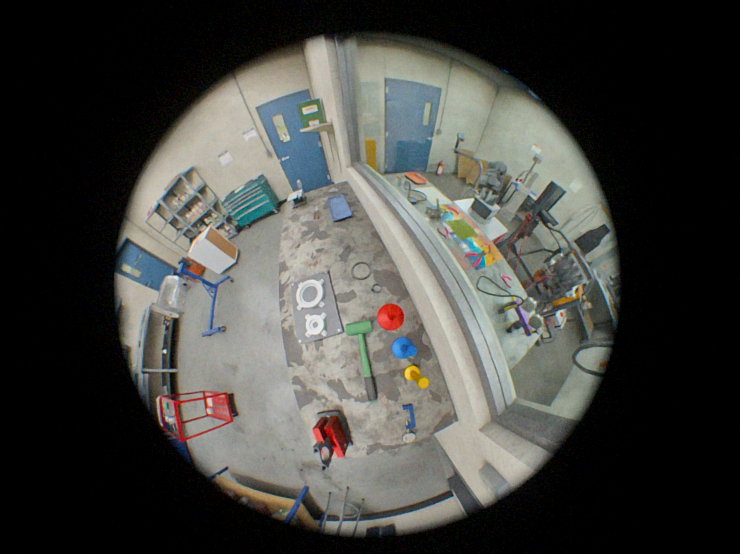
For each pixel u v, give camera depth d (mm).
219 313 1537
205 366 1136
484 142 1883
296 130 1383
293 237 782
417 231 475
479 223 881
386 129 1789
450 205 844
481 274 590
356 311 560
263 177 1825
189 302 1691
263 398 1041
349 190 980
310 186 2562
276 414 966
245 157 1361
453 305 374
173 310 723
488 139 1721
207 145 740
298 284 619
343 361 477
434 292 417
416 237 470
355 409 392
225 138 859
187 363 1103
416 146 2226
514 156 1416
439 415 350
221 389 1016
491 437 153
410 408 372
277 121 5054
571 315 977
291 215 900
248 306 1563
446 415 346
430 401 383
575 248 447
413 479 559
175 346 1217
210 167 1080
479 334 305
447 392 389
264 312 1513
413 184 989
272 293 1625
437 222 760
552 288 748
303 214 884
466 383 286
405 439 312
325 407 397
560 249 603
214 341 1330
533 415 106
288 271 671
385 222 571
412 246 500
